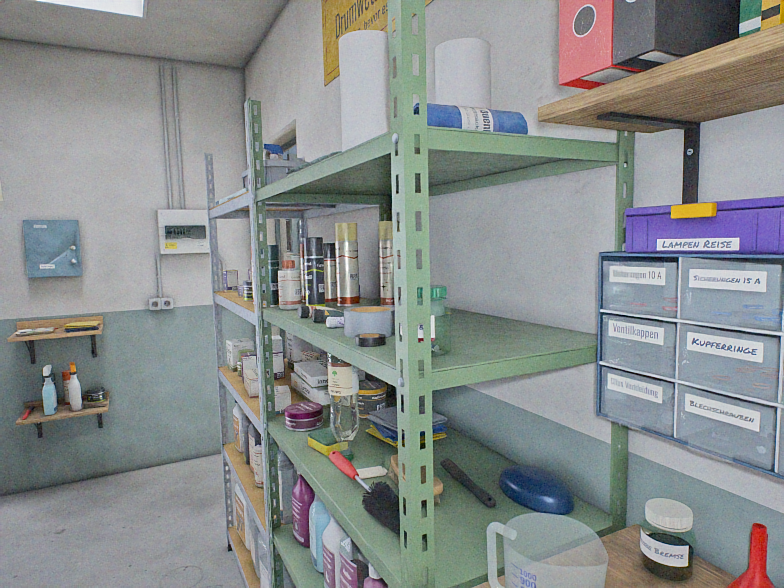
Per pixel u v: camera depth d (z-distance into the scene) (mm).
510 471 1055
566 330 1000
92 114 3039
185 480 3132
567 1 603
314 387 1721
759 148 698
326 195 1555
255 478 1941
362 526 935
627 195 864
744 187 718
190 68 3255
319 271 1347
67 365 3080
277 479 1564
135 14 2559
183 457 3417
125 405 3238
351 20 1832
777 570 713
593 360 864
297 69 2417
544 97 1041
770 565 721
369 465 1190
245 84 3388
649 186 847
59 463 3101
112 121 3087
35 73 2901
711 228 616
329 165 923
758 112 696
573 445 1034
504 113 856
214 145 3354
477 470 1150
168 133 3227
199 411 3440
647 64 574
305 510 1446
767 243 566
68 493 3002
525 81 1086
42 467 3063
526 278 1123
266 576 1851
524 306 1135
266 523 1686
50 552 2420
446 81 1008
